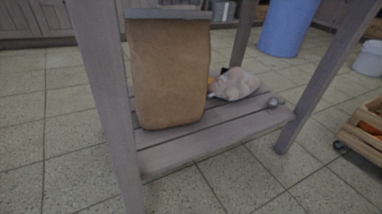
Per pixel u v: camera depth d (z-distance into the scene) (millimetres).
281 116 838
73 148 908
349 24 620
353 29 614
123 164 438
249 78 883
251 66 1839
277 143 1000
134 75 555
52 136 950
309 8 1814
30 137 933
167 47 533
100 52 273
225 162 938
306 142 1105
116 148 398
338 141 1070
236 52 1099
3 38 1492
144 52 513
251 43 2368
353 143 963
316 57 2222
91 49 265
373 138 890
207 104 850
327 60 698
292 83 1656
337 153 1063
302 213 781
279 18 1917
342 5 2936
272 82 1631
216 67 1741
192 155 625
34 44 1653
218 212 749
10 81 1261
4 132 942
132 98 827
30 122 1007
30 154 862
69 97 1197
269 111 858
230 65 1173
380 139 915
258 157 983
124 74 310
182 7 2018
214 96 904
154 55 523
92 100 1198
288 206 797
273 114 843
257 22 2976
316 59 2171
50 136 949
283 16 1887
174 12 527
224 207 766
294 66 1950
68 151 893
